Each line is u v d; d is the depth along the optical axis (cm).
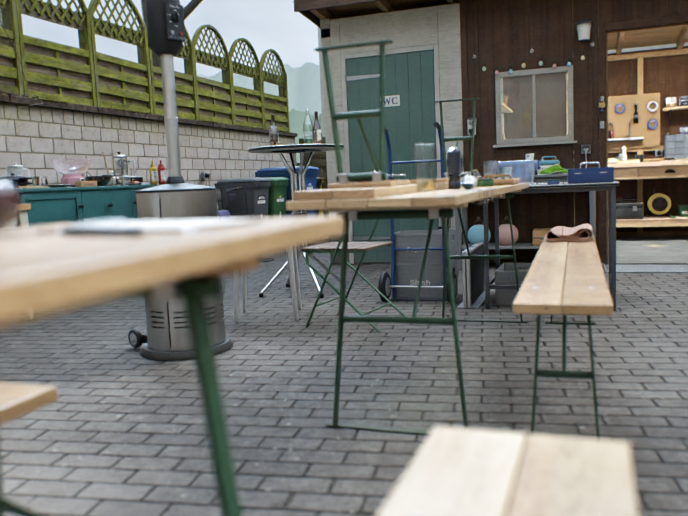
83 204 507.7
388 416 234.6
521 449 84.4
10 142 522.5
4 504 77.4
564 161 597.2
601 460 79.8
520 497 71.6
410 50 629.8
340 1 611.8
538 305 178.0
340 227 96.4
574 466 78.5
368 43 208.2
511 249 621.7
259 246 72.2
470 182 256.6
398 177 648.5
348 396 258.4
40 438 228.3
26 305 41.9
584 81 584.8
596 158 588.9
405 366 296.4
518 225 617.2
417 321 214.4
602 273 225.5
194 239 63.9
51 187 493.8
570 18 582.6
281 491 181.1
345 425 225.9
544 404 239.9
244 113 898.7
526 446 85.0
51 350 356.9
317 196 196.2
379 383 273.4
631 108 801.3
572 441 85.8
